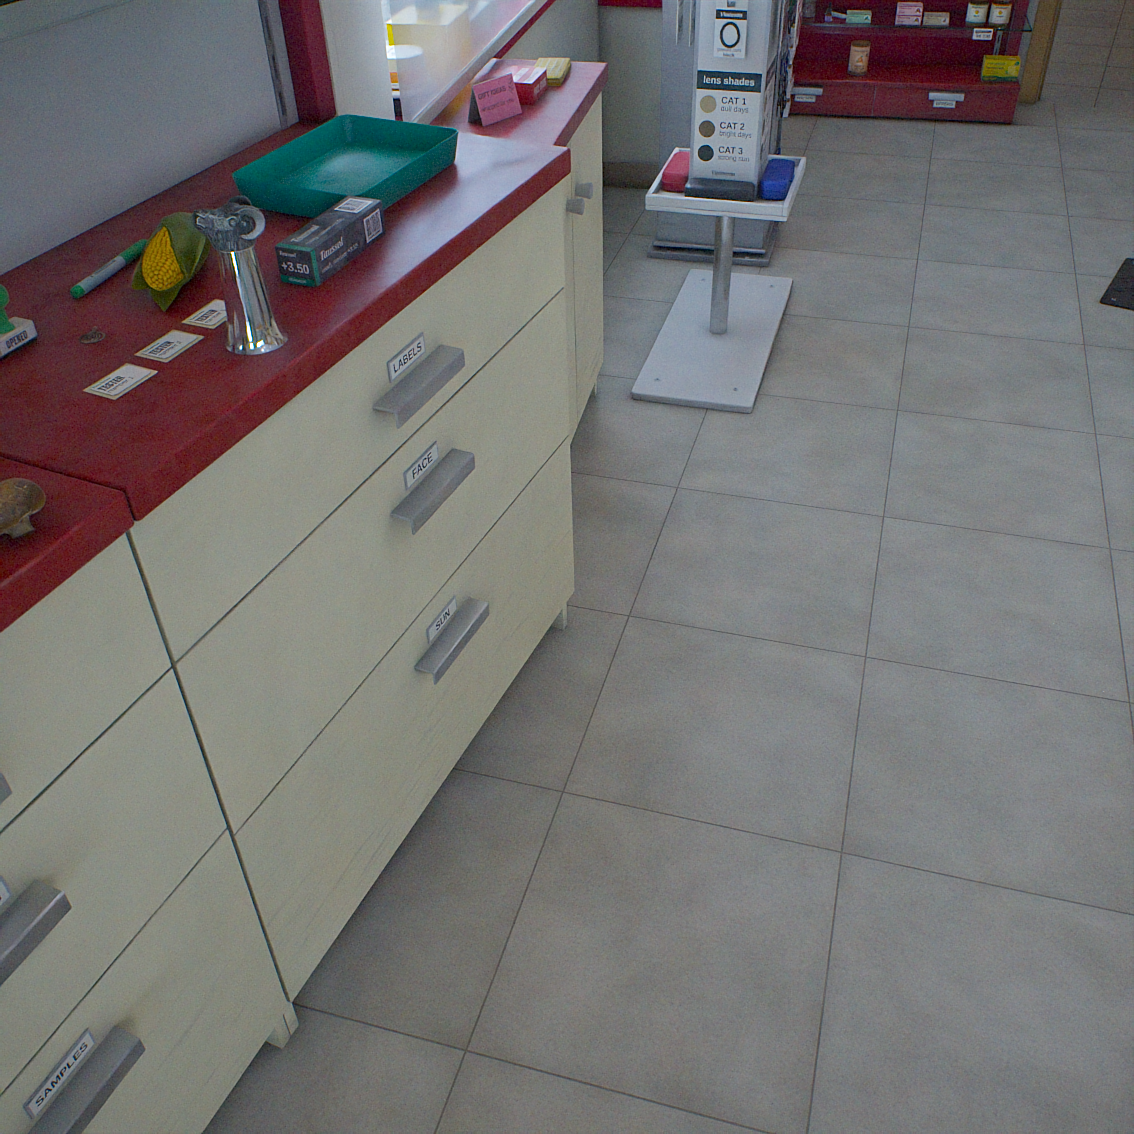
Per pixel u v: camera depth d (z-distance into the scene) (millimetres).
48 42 1252
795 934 1616
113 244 1329
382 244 1316
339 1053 1492
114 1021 1116
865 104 4379
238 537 1109
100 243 1332
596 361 2667
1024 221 3601
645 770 1857
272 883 1332
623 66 3671
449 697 1671
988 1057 1470
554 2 3024
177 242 1195
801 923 1630
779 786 1826
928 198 3769
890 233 3551
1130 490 2448
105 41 1321
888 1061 1469
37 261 1295
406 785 1607
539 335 1654
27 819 940
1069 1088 1437
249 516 1117
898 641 2089
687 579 2242
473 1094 1446
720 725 1933
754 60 2510
